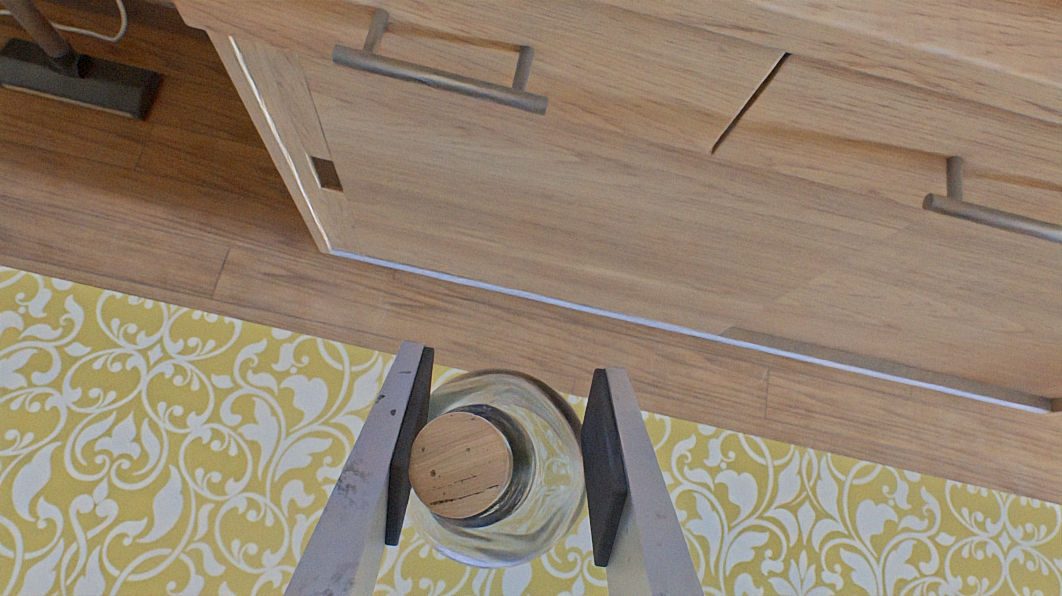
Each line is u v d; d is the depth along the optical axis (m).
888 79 0.390
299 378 0.291
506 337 1.058
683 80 0.426
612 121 0.484
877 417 1.109
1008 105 0.372
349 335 1.024
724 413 1.074
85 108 1.069
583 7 0.382
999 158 0.440
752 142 0.476
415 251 0.903
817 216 0.605
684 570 0.079
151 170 1.055
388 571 0.274
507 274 0.922
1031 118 0.399
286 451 0.282
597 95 0.458
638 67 0.422
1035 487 1.113
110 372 0.281
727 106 0.443
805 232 0.639
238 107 1.107
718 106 0.444
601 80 0.442
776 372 1.107
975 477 1.103
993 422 1.137
